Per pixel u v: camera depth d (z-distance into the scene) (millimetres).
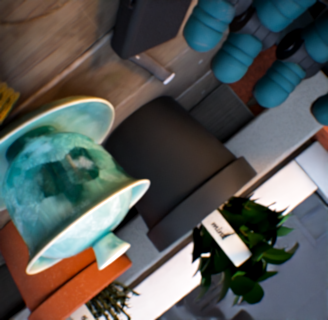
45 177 212
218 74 144
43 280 360
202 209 325
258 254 329
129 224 478
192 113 501
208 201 326
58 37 192
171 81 361
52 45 194
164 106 367
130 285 628
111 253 229
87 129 286
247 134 470
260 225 370
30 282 365
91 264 365
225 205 417
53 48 197
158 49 283
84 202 206
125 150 359
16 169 218
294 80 142
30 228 214
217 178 332
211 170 340
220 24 125
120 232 479
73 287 351
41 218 209
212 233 345
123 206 233
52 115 239
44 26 178
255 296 364
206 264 375
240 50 138
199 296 396
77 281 353
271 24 132
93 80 255
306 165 554
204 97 501
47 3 167
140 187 261
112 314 405
